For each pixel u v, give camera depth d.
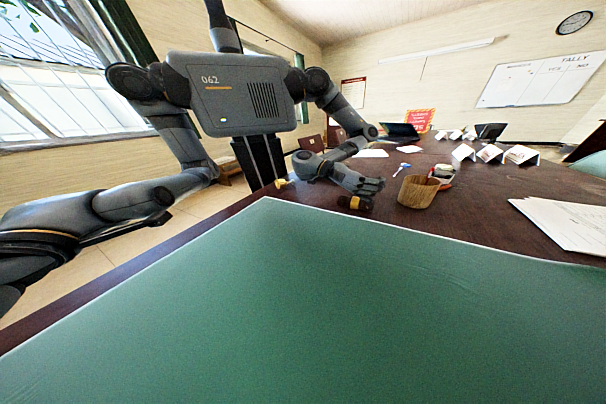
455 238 0.327
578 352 0.170
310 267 0.283
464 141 1.205
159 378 0.170
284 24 2.713
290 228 0.385
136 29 1.286
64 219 0.166
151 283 0.273
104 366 0.181
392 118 4.106
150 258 0.325
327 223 0.395
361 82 3.920
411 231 0.352
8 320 0.777
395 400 0.148
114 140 1.383
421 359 0.172
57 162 1.183
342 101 0.512
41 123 1.136
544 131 3.111
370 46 3.458
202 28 1.746
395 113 4.011
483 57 2.890
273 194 0.562
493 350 0.175
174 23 1.545
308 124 4.202
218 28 0.359
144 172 1.617
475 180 0.572
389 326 0.200
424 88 3.490
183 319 0.220
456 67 3.104
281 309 0.224
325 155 0.523
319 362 0.174
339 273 0.269
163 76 0.339
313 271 0.276
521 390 0.150
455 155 0.858
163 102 0.380
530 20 2.479
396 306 0.219
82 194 0.186
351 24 2.961
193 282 0.270
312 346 0.186
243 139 0.641
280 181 0.581
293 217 0.426
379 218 0.402
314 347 0.186
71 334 0.211
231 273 0.281
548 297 0.219
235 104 0.415
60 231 0.160
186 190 0.299
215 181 2.303
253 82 0.402
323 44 3.733
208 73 0.363
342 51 3.720
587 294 0.219
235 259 0.309
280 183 0.578
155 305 0.239
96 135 1.371
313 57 3.673
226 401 0.154
